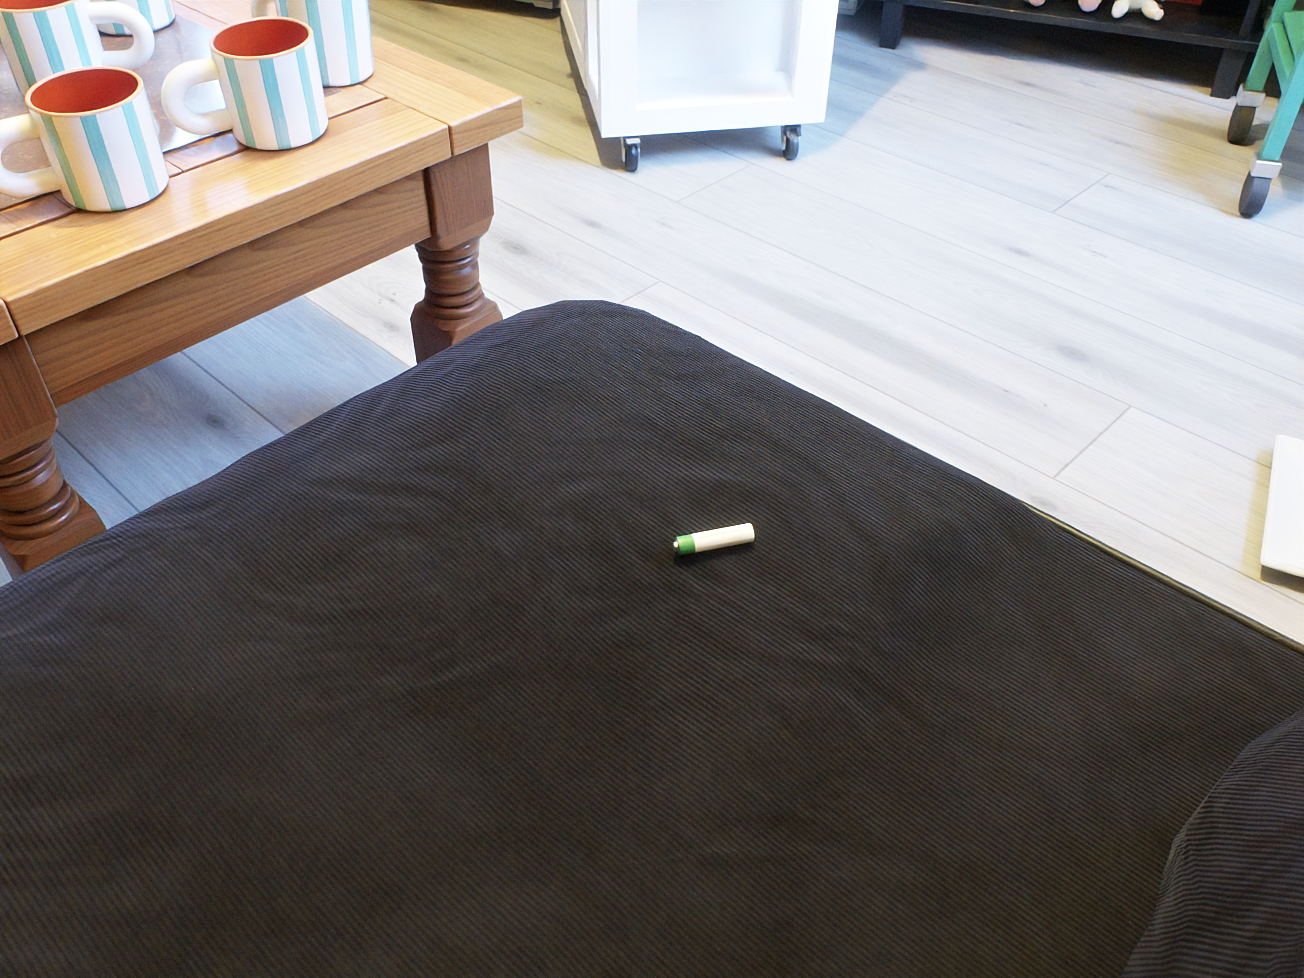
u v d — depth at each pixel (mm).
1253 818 396
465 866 495
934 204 1800
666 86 1954
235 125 992
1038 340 1512
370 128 1033
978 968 459
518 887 485
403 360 1488
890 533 621
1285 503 1241
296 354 1500
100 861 482
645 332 771
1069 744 541
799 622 580
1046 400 1413
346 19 1062
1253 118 1910
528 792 525
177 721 533
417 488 651
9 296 822
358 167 988
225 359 1493
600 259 1679
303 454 690
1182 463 1320
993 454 1335
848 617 583
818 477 653
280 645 576
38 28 1025
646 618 592
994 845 501
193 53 1164
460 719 554
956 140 1976
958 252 1687
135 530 648
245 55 1008
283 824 506
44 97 898
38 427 910
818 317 1558
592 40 1892
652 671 569
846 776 528
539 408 689
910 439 1357
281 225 958
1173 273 1637
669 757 534
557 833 505
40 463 937
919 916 476
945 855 498
